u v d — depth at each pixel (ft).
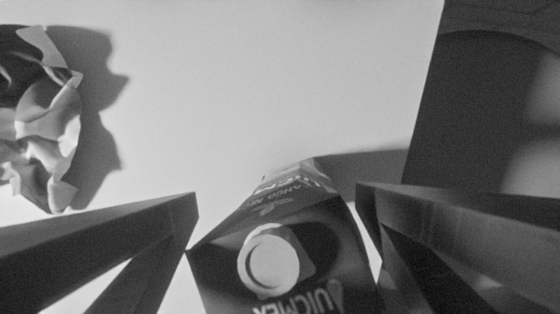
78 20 0.770
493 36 1.134
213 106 0.772
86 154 0.818
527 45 1.126
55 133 0.800
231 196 0.801
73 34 0.776
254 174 0.788
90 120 0.804
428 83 1.162
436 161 1.191
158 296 0.237
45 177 0.789
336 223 0.251
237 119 0.772
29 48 0.752
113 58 0.776
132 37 0.765
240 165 0.787
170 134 0.791
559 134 1.145
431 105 1.166
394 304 3.472
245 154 0.782
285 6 0.725
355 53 0.727
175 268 0.268
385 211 0.247
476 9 1.846
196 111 0.777
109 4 0.758
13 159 0.822
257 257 0.237
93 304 0.212
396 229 0.230
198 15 0.744
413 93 0.729
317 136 0.761
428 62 0.716
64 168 0.761
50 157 0.775
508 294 3.349
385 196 0.244
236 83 0.759
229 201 0.803
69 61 0.786
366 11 0.712
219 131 0.780
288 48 0.738
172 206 0.264
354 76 0.734
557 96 1.133
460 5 1.848
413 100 0.731
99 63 0.781
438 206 0.175
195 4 0.741
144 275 0.230
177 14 0.748
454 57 1.146
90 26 0.769
